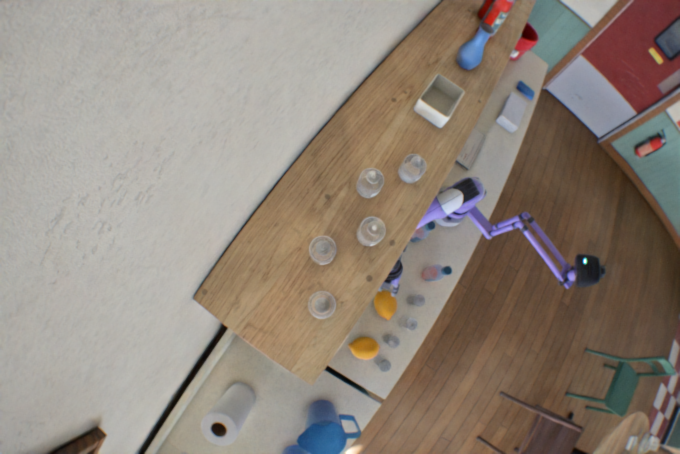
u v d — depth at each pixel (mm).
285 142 460
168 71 171
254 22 213
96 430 330
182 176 268
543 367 1889
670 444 1551
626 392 1438
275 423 875
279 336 482
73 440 270
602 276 613
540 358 1903
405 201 558
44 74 89
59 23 79
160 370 532
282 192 538
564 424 1153
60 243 158
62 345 200
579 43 1808
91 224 183
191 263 406
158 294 357
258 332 480
